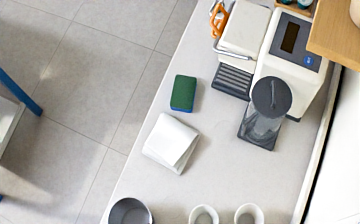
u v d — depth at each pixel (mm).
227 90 1057
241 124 1024
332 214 683
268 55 825
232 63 921
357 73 859
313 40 573
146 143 1020
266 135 941
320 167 949
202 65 1112
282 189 976
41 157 2004
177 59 1125
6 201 1933
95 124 2045
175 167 994
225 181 995
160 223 970
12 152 2026
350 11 577
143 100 2072
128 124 2032
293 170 990
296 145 1012
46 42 2252
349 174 665
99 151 1993
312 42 572
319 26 581
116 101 2082
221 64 1071
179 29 2206
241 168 1003
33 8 2354
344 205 628
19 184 1961
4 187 1960
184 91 1054
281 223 946
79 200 1911
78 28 2265
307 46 585
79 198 1915
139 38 2205
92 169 1962
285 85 844
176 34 2196
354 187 607
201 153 1025
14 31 2305
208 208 909
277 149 1013
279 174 990
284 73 830
